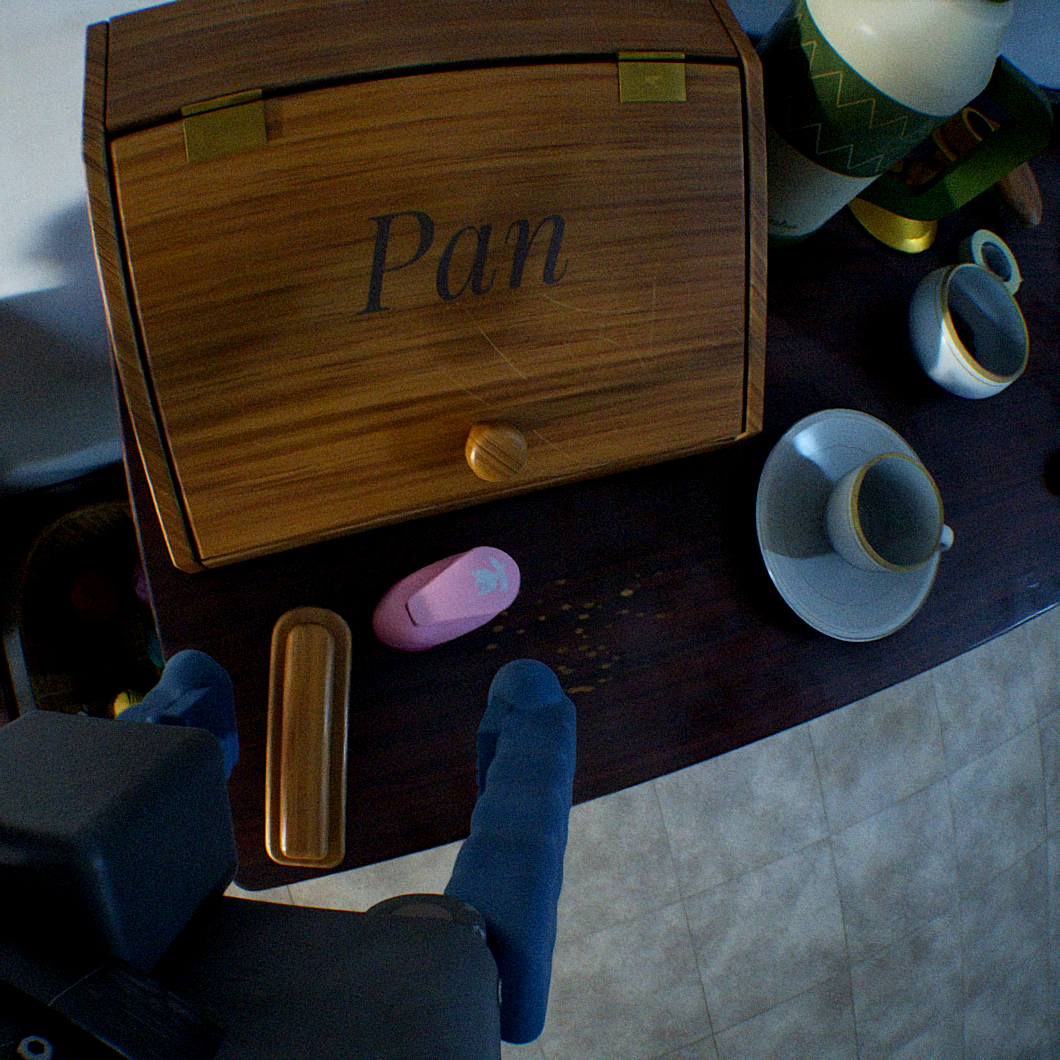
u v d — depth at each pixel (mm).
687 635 455
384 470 370
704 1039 1294
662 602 454
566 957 1262
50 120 376
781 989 1337
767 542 452
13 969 55
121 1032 56
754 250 376
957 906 1444
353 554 420
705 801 1346
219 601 402
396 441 365
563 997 1252
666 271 367
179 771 85
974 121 423
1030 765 1523
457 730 421
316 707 357
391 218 316
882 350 510
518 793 159
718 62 329
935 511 436
